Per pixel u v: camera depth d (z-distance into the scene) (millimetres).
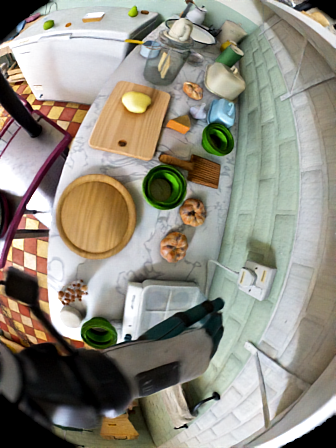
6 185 252
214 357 384
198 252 505
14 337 643
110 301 397
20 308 773
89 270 374
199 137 492
